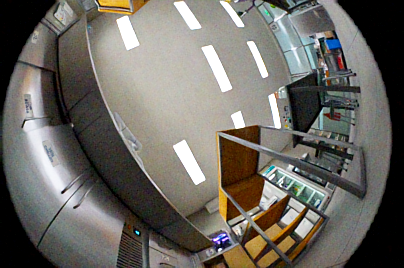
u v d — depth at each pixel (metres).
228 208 0.958
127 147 0.619
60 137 0.313
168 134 2.577
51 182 0.178
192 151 2.831
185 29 2.086
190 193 3.087
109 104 2.032
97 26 1.276
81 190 0.341
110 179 0.615
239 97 2.901
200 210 3.270
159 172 2.697
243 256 1.198
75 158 0.391
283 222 1.435
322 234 0.192
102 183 0.535
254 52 2.722
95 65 1.669
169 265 0.495
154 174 2.670
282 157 0.353
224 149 0.971
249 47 2.659
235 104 2.908
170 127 2.557
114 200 0.556
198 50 2.326
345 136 1.649
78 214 0.242
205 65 2.464
